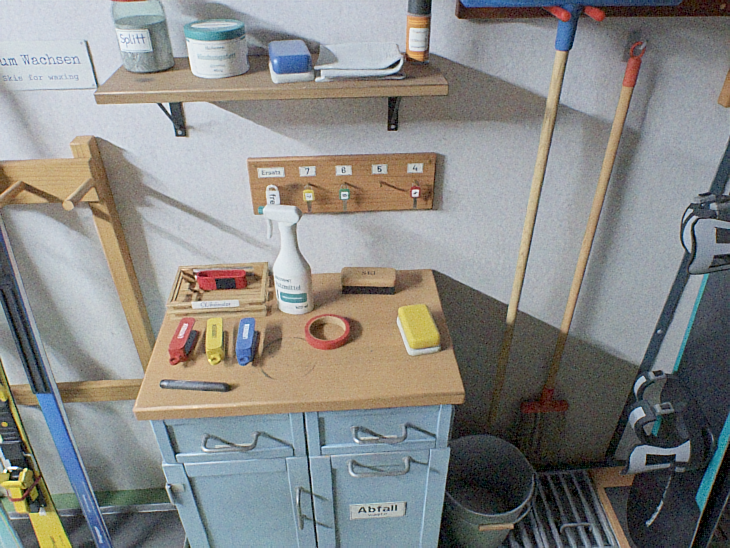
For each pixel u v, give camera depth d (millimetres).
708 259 1041
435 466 1232
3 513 1521
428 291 1338
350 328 1231
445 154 1241
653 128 1238
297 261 1195
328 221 1320
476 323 1539
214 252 1348
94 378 1560
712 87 1192
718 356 1304
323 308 1286
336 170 1225
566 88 1173
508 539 1720
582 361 1655
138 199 1253
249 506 1285
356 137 1204
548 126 1114
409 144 1222
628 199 1341
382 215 1320
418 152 1229
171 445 1133
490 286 1467
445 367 1135
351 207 1282
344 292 1335
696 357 1390
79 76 1087
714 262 1145
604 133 1238
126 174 1217
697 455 1309
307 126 1182
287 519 1326
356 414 1115
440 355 1163
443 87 943
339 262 1390
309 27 1069
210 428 1120
